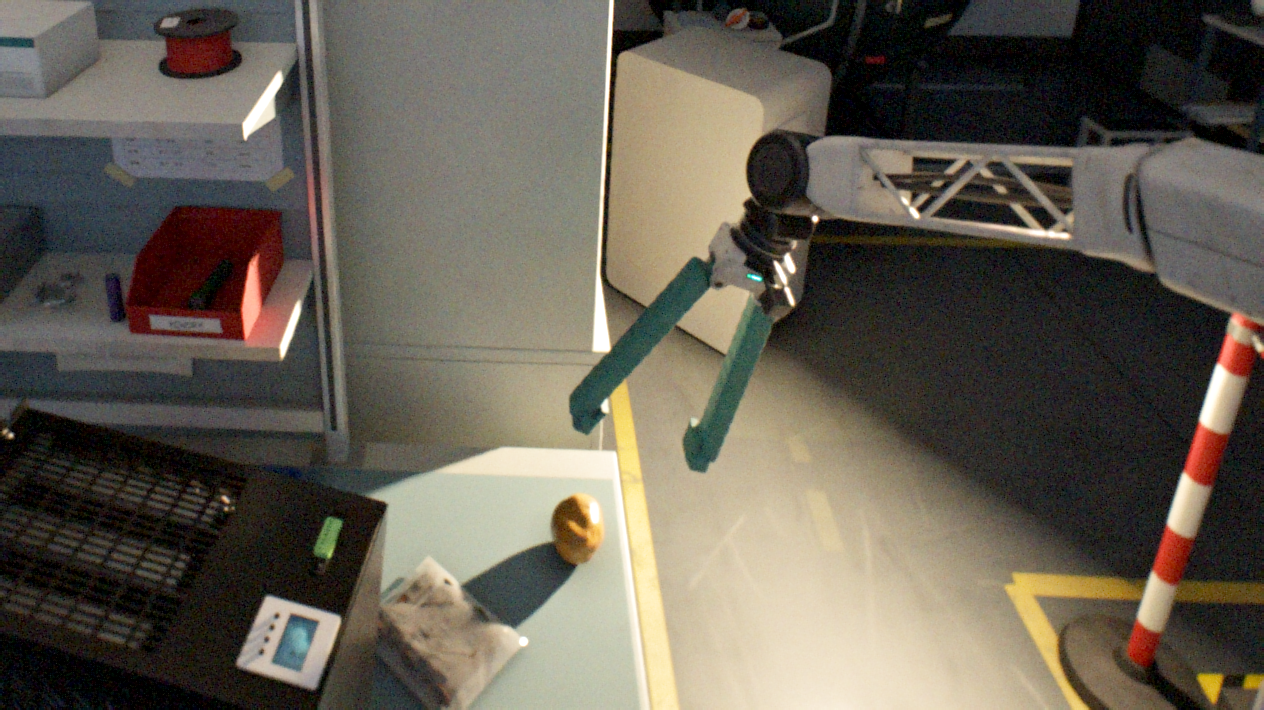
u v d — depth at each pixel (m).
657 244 2.779
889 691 1.739
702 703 1.718
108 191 1.223
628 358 1.026
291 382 1.309
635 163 2.782
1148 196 0.595
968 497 2.174
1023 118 4.250
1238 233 0.552
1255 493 2.181
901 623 1.870
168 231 1.186
